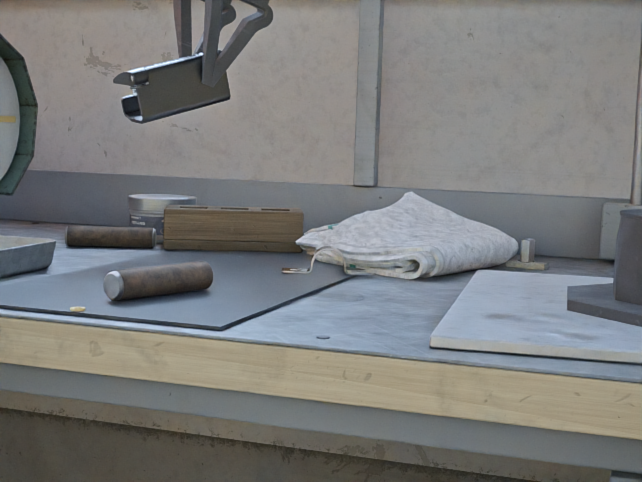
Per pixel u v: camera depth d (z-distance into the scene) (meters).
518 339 0.729
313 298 0.942
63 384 0.850
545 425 0.683
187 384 0.768
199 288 0.935
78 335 0.794
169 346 0.769
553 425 0.681
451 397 0.702
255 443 1.574
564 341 0.727
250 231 1.264
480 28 1.408
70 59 1.621
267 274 1.066
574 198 1.331
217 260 1.168
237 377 0.753
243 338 0.750
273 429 1.562
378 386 0.719
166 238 1.258
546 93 1.387
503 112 1.408
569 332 0.762
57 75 1.631
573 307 0.856
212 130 1.552
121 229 1.280
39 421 1.698
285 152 1.517
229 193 1.488
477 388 0.696
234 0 1.522
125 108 0.852
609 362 0.708
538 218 1.348
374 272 1.120
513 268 1.212
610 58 1.357
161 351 0.772
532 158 1.401
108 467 1.663
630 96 1.353
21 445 1.714
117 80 0.828
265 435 1.567
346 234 1.163
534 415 0.685
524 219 1.354
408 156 1.457
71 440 1.681
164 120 1.576
